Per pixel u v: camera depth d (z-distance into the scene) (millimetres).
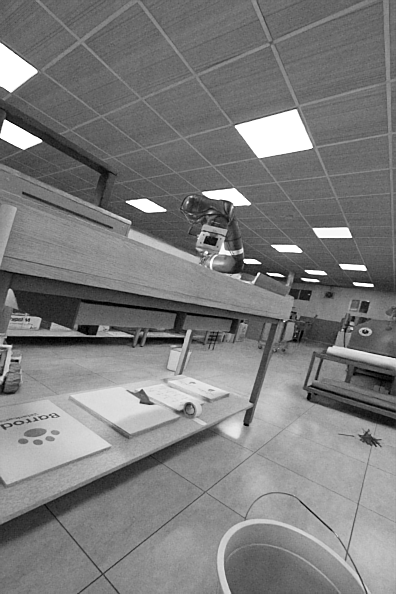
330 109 2227
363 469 1419
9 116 628
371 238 5031
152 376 2400
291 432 1727
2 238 443
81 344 3164
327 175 3199
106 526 808
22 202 473
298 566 619
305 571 610
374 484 1295
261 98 2239
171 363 2690
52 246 528
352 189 3417
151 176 4068
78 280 585
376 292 10648
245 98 2269
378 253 5866
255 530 638
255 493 1077
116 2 1692
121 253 653
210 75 2104
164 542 789
